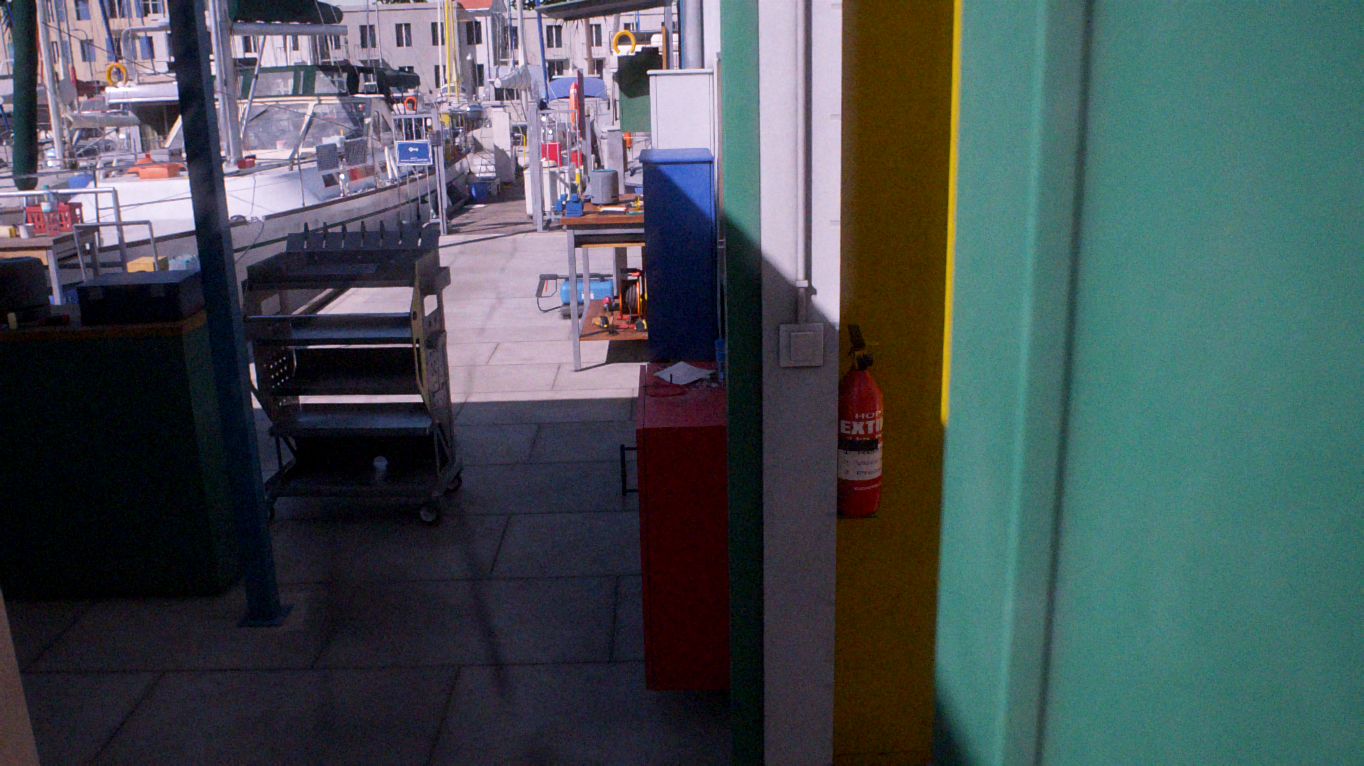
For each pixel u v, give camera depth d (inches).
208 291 132.84
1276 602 10.03
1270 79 9.85
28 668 133.54
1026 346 15.11
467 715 122.34
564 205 254.39
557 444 210.94
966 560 18.26
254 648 137.75
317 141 688.34
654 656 114.77
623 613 144.69
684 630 114.02
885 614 105.57
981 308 16.97
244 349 137.45
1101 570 14.29
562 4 236.33
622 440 212.18
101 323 144.97
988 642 17.06
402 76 640.77
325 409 186.65
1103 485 14.16
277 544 168.76
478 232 494.85
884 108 93.22
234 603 149.84
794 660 95.76
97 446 146.10
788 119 83.78
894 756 109.89
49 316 145.57
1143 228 12.72
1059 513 15.83
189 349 144.39
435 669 132.07
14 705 85.76
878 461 95.37
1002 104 15.55
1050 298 14.90
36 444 145.94
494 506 181.62
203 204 130.10
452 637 139.56
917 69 92.41
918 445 101.13
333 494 173.88
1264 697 10.26
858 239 96.12
